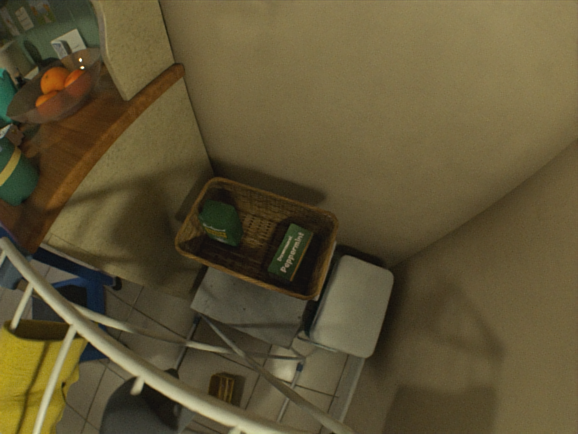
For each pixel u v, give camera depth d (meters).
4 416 0.089
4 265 0.156
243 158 0.694
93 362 0.808
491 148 0.346
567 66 0.161
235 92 0.477
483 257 0.436
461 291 0.473
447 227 0.606
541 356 0.200
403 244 0.788
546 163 0.298
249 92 0.465
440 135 0.382
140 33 0.298
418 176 0.496
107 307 0.947
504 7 0.159
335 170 0.594
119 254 0.454
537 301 0.251
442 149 0.405
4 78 0.257
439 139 0.390
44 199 0.250
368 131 0.449
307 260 0.629
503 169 0.367
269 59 0.380
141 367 0.136
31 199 0.248
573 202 0.225
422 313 0.606
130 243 0.484
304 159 0.601
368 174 0.559
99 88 0.379
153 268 0.610
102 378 0.780
